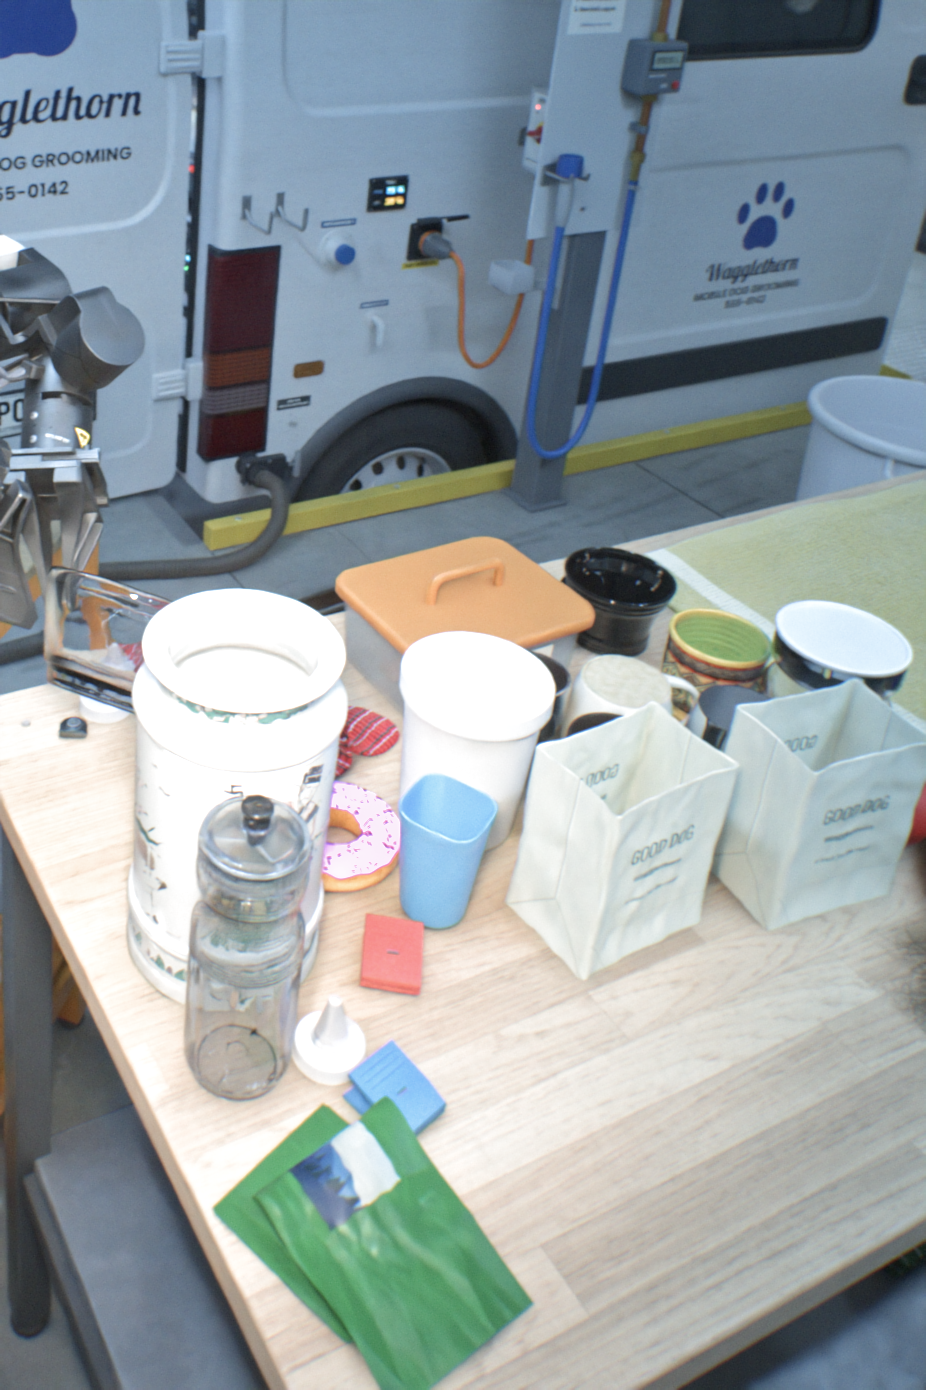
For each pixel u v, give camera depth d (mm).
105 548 3112
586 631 1332
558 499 3410
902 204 3963
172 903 898
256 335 3256
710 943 996
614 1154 836
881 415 3073
